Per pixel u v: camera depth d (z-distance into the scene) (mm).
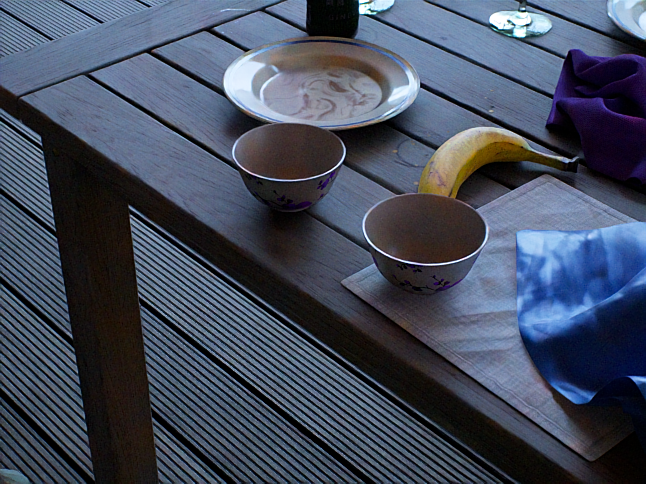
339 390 1893
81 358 1420
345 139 1093
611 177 1047
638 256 907
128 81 1187
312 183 947
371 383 1911
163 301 2081
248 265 943
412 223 926
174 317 2044
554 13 1335
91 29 1285
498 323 867
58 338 1996
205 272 2156
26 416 1842
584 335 815
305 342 1991
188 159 1060
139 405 1463
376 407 1861
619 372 801
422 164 1057
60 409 1854
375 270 920
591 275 903
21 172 2436
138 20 1306
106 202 1270
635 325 798
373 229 902
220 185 1024
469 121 1123
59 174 1248
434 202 920
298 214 987
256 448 1784
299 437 1805
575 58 1168
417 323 866
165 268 2163
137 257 2191
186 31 1283
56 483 1725
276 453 1778
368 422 1835
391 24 1307
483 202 1006
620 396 745
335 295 895
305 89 1163
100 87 1173
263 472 1746
